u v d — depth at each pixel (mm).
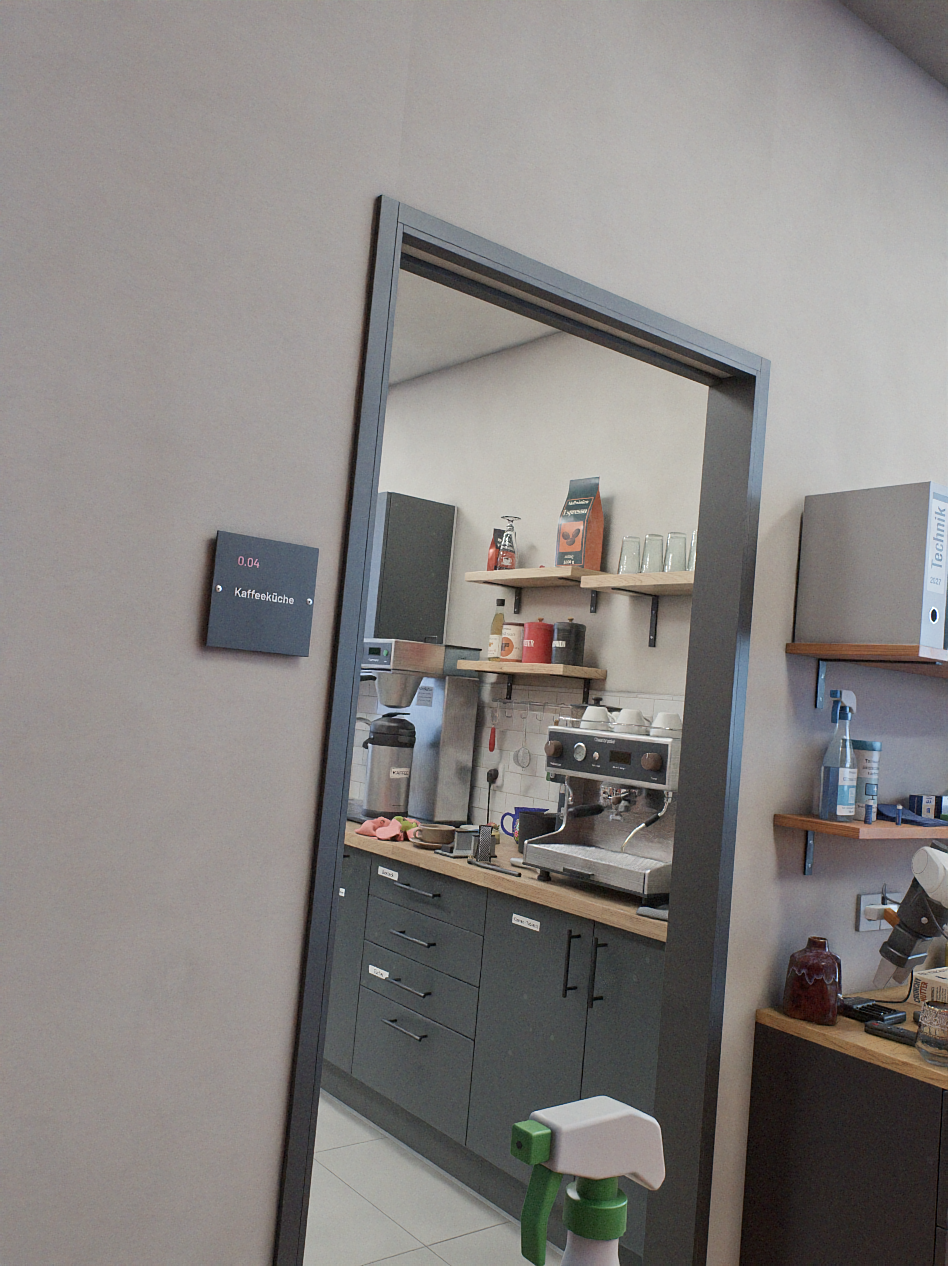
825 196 2365
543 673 3528
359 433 1620
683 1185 2125
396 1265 2635
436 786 3891
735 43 2174
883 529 2151
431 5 1713
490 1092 2937
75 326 1374
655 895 2613
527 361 4092
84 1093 1385
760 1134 2188
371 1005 3421
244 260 1517
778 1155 2151
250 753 1525
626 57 1983
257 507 1530
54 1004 1362
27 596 1339
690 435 3406
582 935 2731
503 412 4173
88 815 1386
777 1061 2175
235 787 1511
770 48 2243
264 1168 1542
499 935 2979
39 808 1349
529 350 4089
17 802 1333
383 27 1658
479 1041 2996
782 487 2277
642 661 3460
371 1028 3407
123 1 1411
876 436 2493
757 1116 2198
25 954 1340
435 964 3188
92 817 1389
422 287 3645
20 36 1333
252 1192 1531
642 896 2605
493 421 4217
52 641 1358
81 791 1381
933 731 2651
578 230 1911
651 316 2010
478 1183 3032
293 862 1568
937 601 2098
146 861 1433
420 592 4226
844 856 2421
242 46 1514
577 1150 551
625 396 3655
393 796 3828
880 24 2455
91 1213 1392
